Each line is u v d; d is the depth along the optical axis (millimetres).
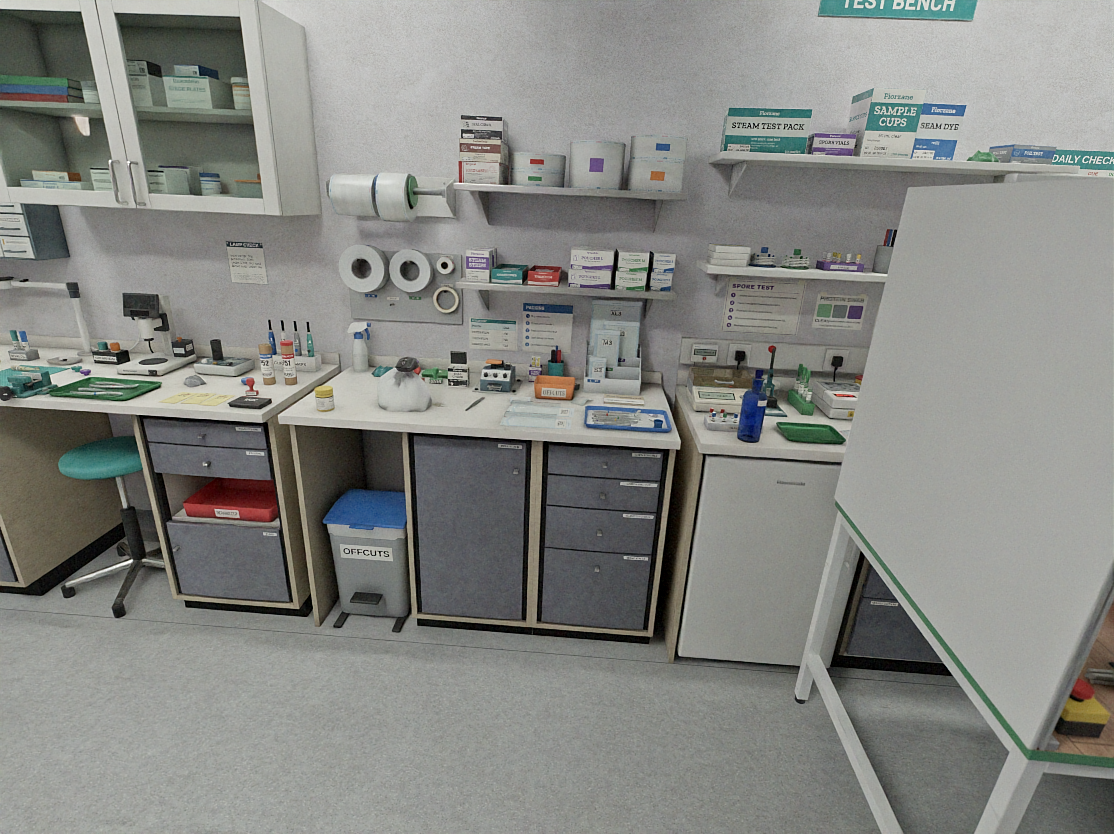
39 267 2391
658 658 2165
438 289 2283
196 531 2121
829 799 1674
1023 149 1850
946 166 1819
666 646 2207
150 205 1959
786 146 1875
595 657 2155
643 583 2081
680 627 2107
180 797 1599
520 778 1694
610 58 2000
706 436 1859
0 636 2126
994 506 1072
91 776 1644
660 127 2064
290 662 2069
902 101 1804
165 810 1564
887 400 1485
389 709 1900
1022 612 987
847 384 2189
